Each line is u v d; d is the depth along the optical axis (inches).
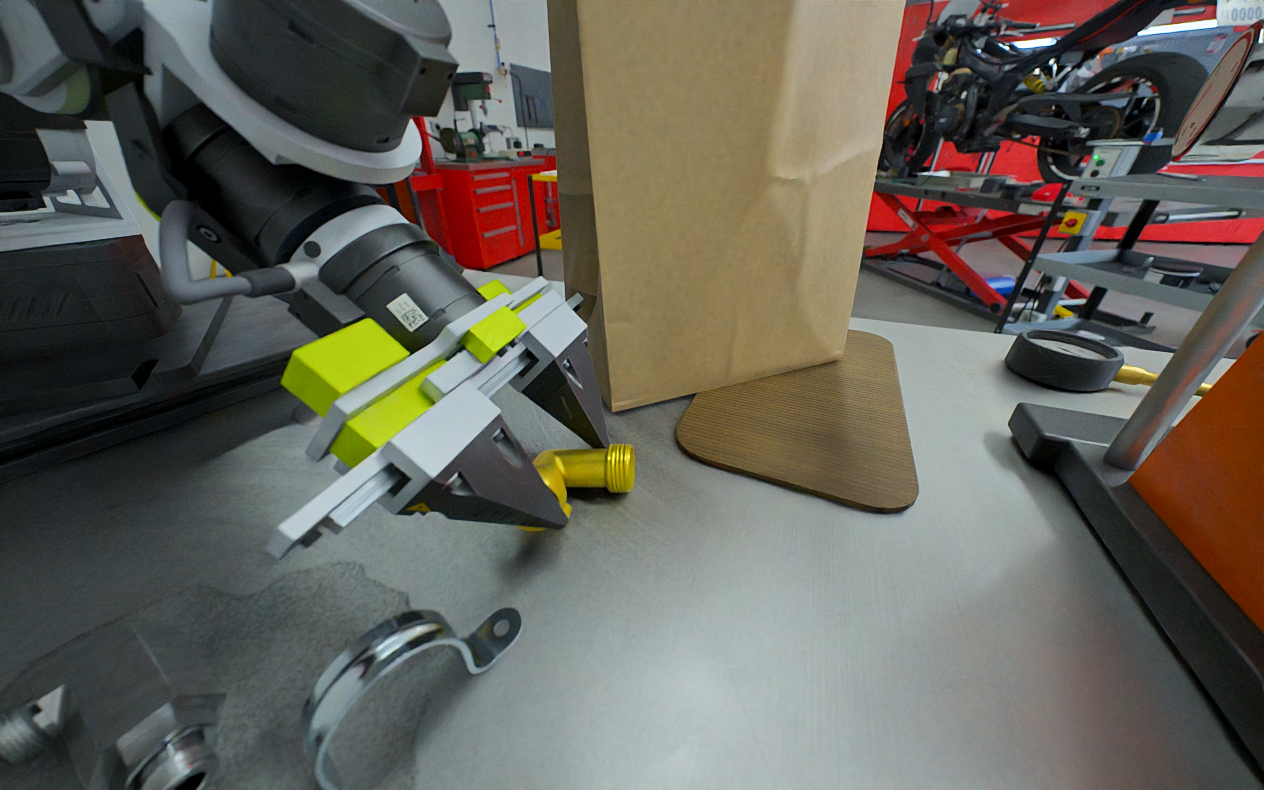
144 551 8.60
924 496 9.59
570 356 9.61
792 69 9.29
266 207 6.93
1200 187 56.08
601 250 10.19
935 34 130.93
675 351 11.82
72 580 8.13
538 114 195.69
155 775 5.09
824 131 10.50
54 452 10.67
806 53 9.34
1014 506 9.38
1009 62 107.20
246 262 7.39
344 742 5.89
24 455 10.39
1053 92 99.00
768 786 5.45
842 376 13.89
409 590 7.70
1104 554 8.39
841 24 9.54
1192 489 7.47
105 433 11.18
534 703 6.19
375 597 7.61
